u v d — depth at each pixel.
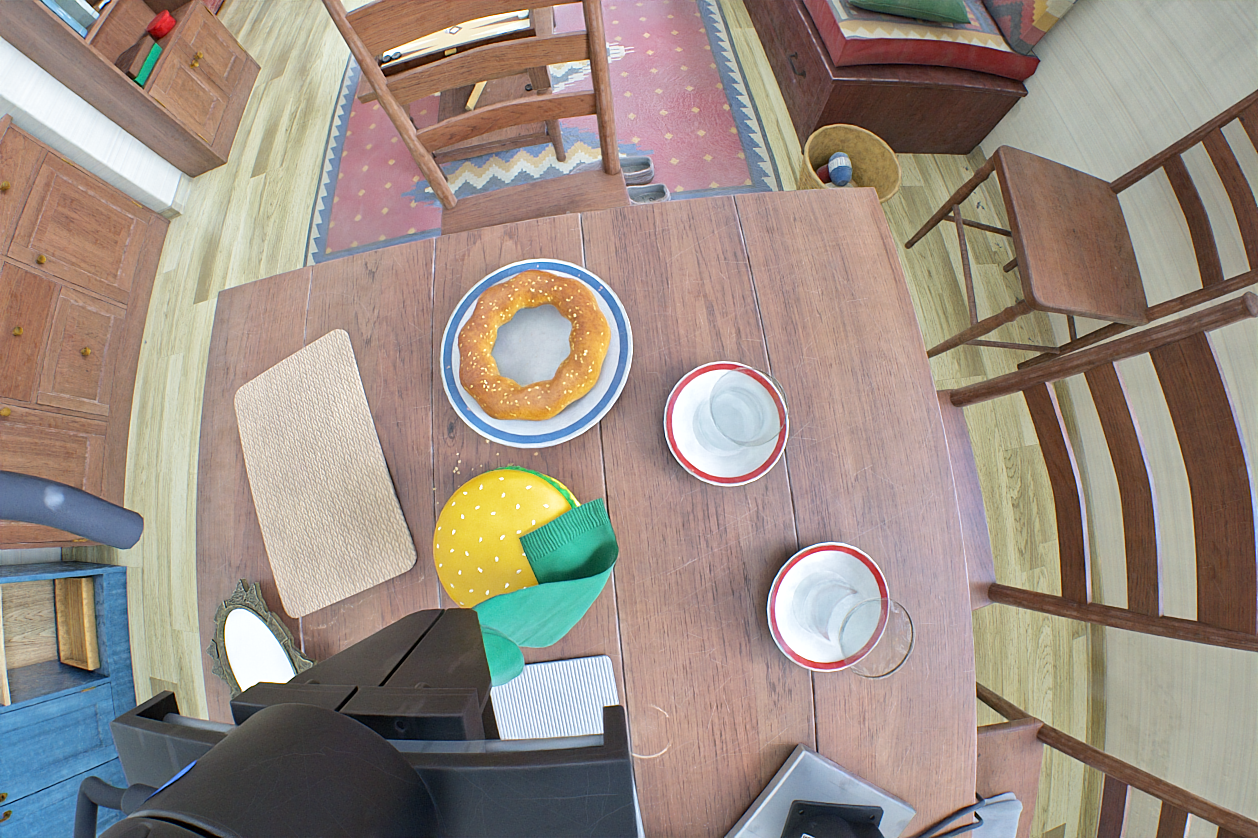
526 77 1.242
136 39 1.117
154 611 1.140
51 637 1.032
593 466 0.373
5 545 0.771
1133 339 0.338
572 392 0.347
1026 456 1.015
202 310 1.359
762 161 1.260
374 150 1.412
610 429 0.379
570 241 0.420
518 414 0.347
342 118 1.475
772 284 0.393
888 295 0.381
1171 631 0.286
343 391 0.405
